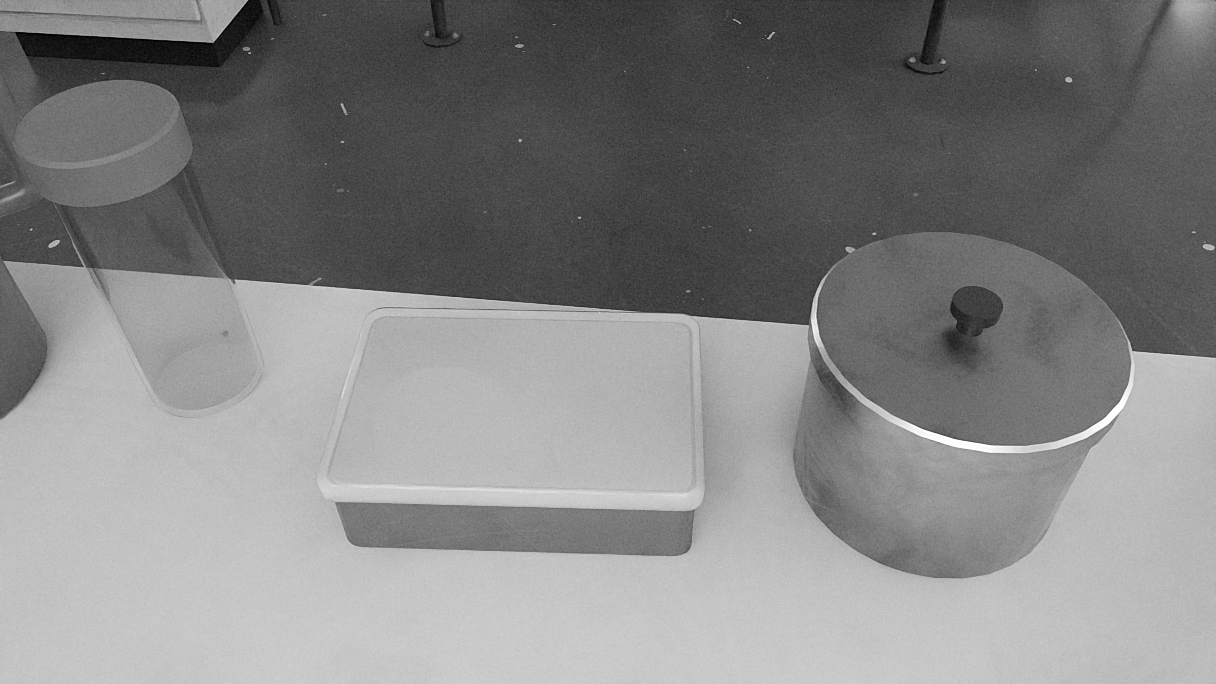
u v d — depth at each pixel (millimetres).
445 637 470
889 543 477
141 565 499
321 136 2089
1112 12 2431
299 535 511
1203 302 1699
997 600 480
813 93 2185
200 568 498
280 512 521
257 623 476
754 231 1849
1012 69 2247
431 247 1827
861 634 468
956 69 2250
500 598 484
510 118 2129
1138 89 2182
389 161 2022
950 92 2182
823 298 474
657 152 2033
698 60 2292
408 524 486
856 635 468
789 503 521
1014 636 467
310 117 2141
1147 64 2256
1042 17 2417
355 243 1838
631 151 2037
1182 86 2188
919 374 438
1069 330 457
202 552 504
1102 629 469
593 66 2278
